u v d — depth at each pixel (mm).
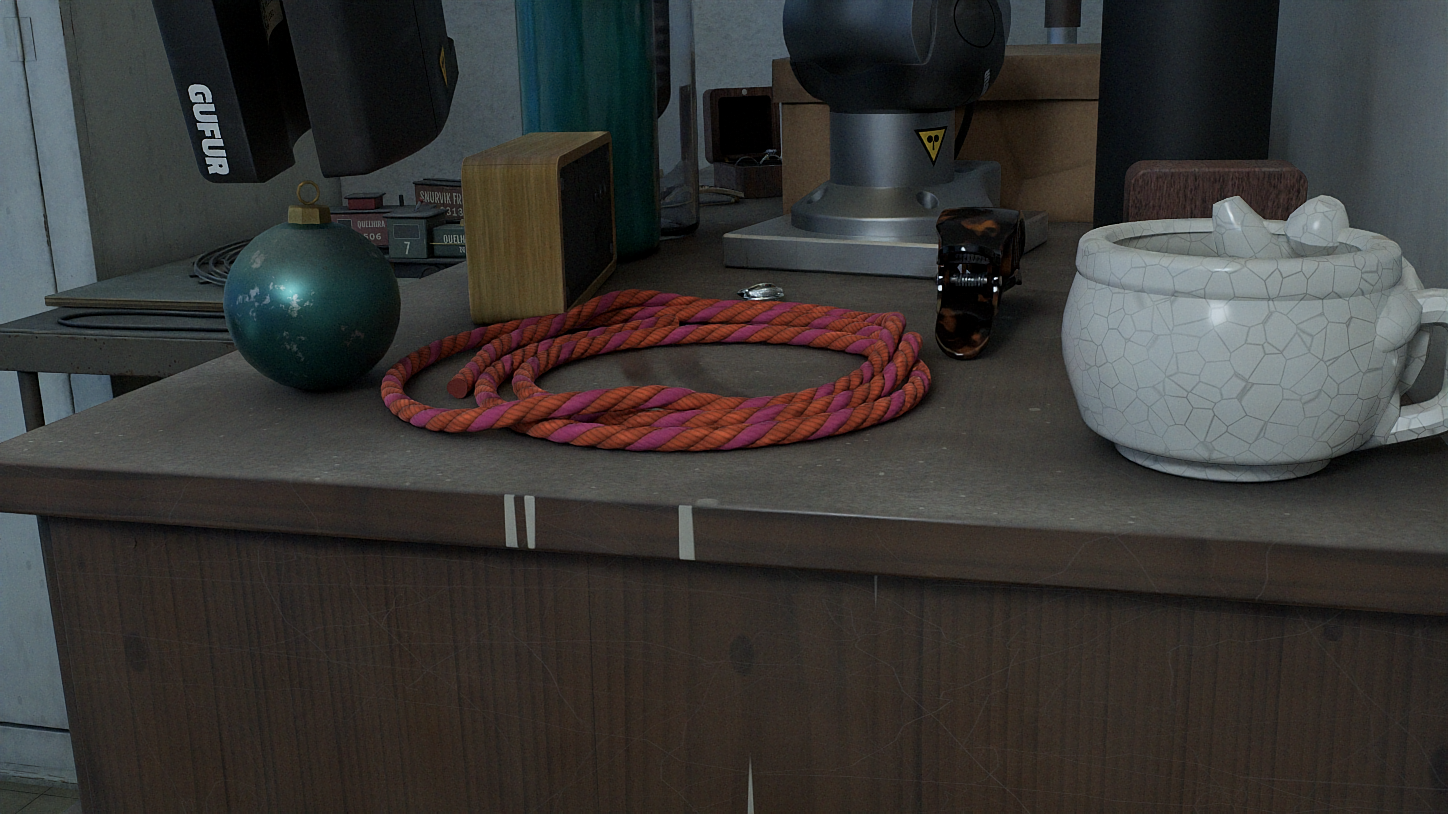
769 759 413
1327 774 374
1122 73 602
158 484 422
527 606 419
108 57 1781
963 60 688
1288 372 360
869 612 393
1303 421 366
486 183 586
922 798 404
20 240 1791
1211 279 362
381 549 427
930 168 731
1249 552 349
